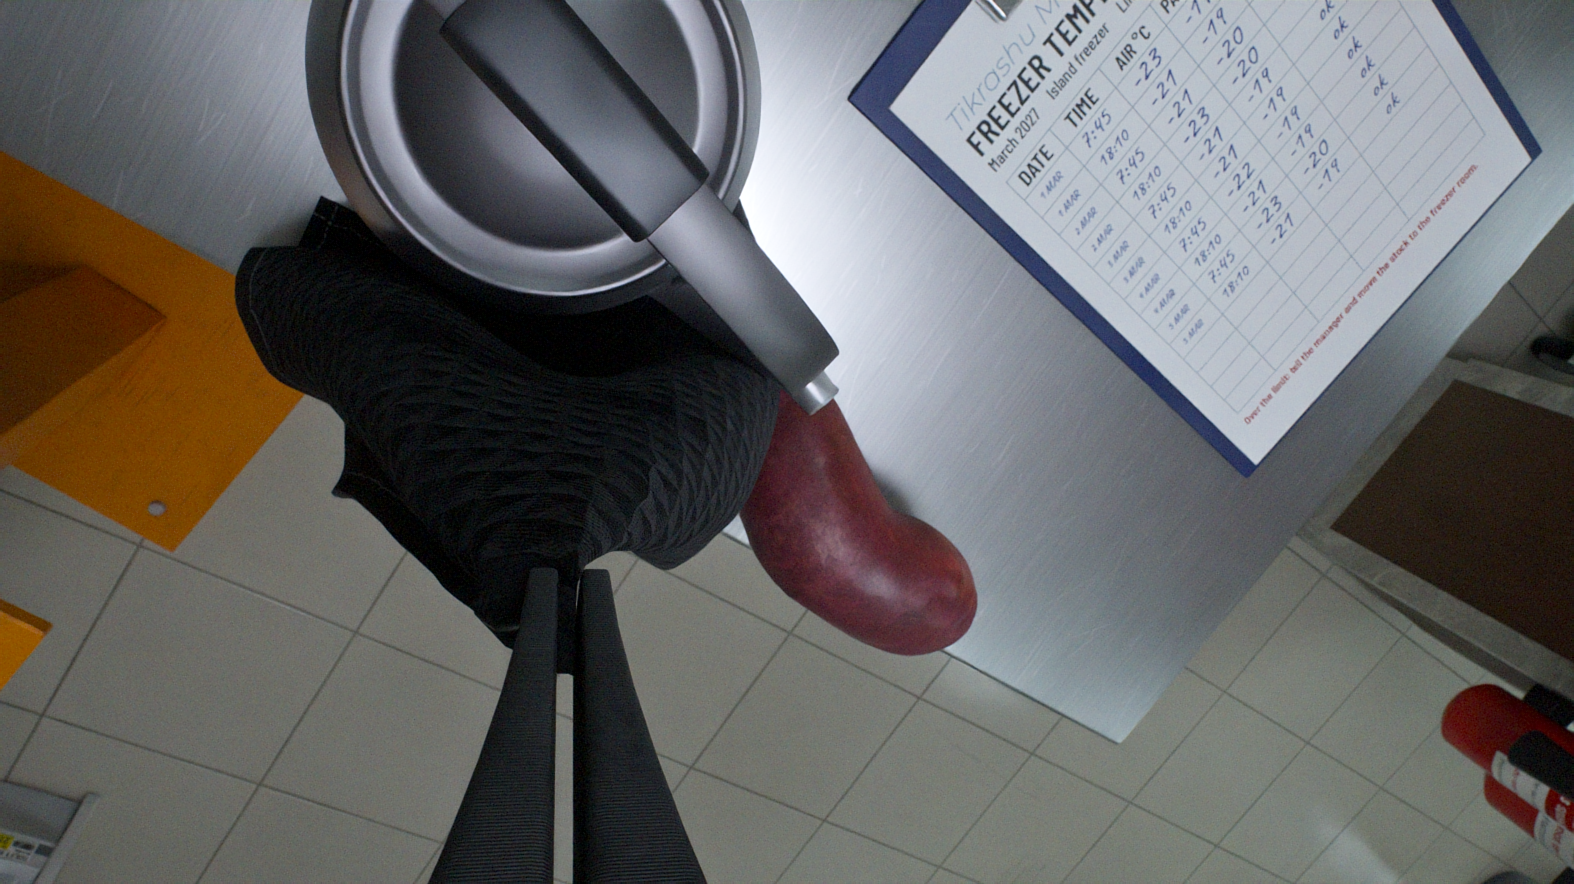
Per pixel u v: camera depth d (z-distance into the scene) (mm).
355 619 1384
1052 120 427
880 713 1698
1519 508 1432
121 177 350
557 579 124
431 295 261
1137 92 433
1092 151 438
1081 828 1945
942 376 466
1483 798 2263
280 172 362
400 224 238
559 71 156
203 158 354
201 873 1475
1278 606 1850
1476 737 1381
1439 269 519
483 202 241
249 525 1296
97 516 1242
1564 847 1390
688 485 194
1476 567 1441
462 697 1475
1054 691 563
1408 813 2209
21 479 1203
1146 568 545
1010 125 423
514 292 251
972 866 1906
